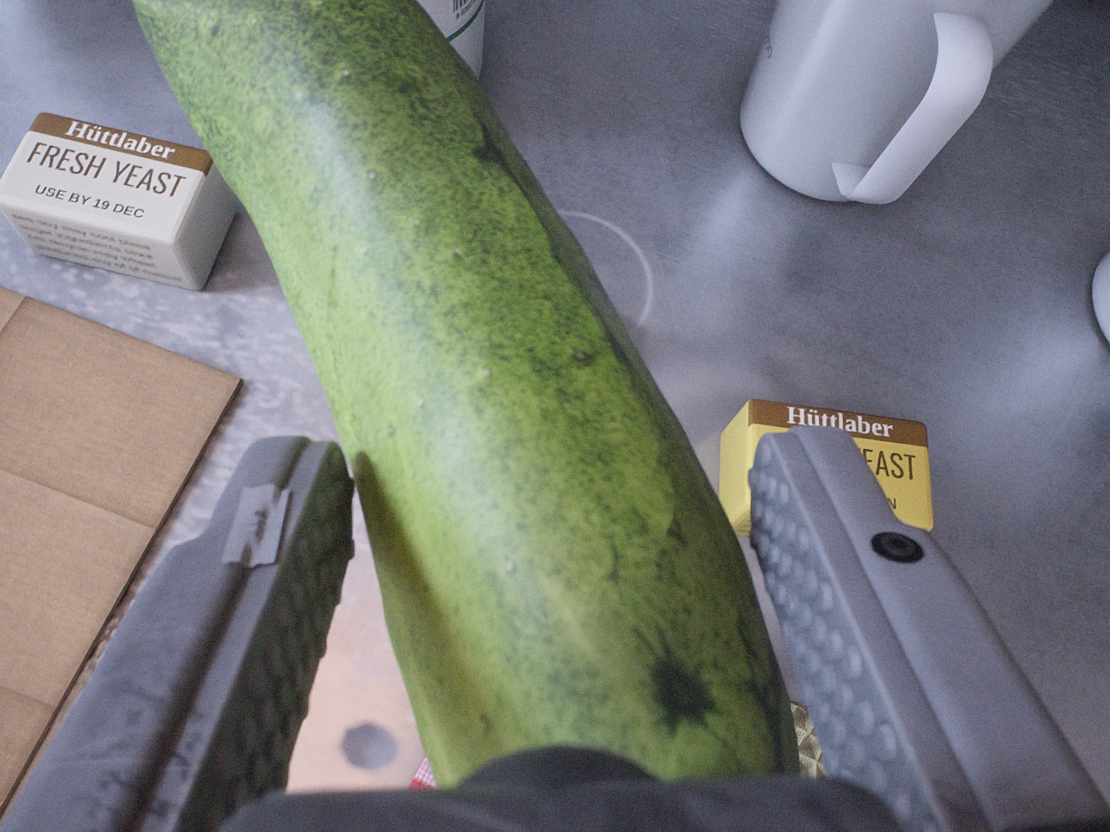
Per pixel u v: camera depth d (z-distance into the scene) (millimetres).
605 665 89
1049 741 64
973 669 70
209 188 309
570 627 90
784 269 363
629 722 88
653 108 386
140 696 68
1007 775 61
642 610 91
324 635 95
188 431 302
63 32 362
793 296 359
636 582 92
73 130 304
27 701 264
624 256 356
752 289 358
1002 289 374
